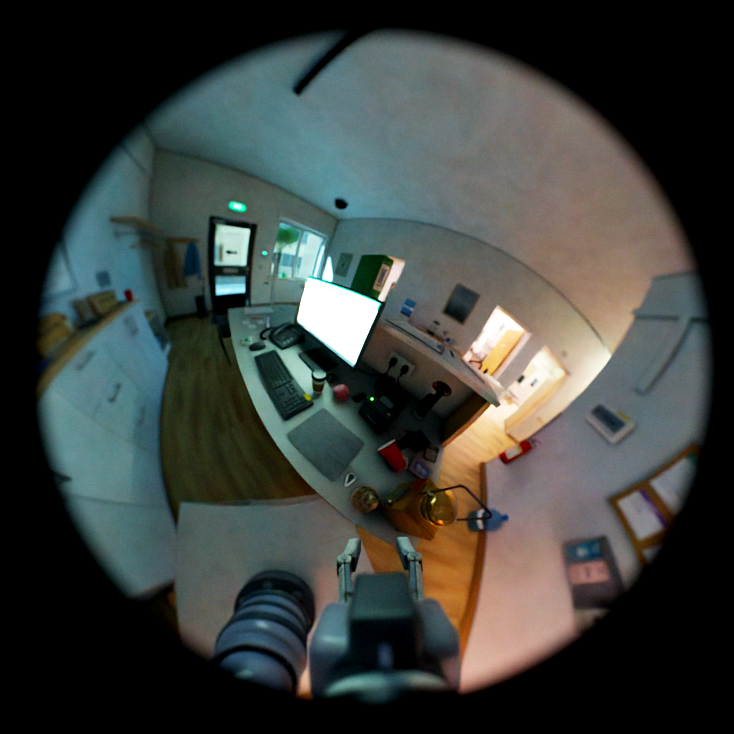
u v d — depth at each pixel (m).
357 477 0.324
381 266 0.524
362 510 0.231
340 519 0.238
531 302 1.156
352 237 2.480
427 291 2.201
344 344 0.553
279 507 0.199
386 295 6.693
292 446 0.324
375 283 0.579
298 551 0.115
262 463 0.599
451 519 0.130
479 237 1.198
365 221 2.128
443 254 1.738
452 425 0.565
